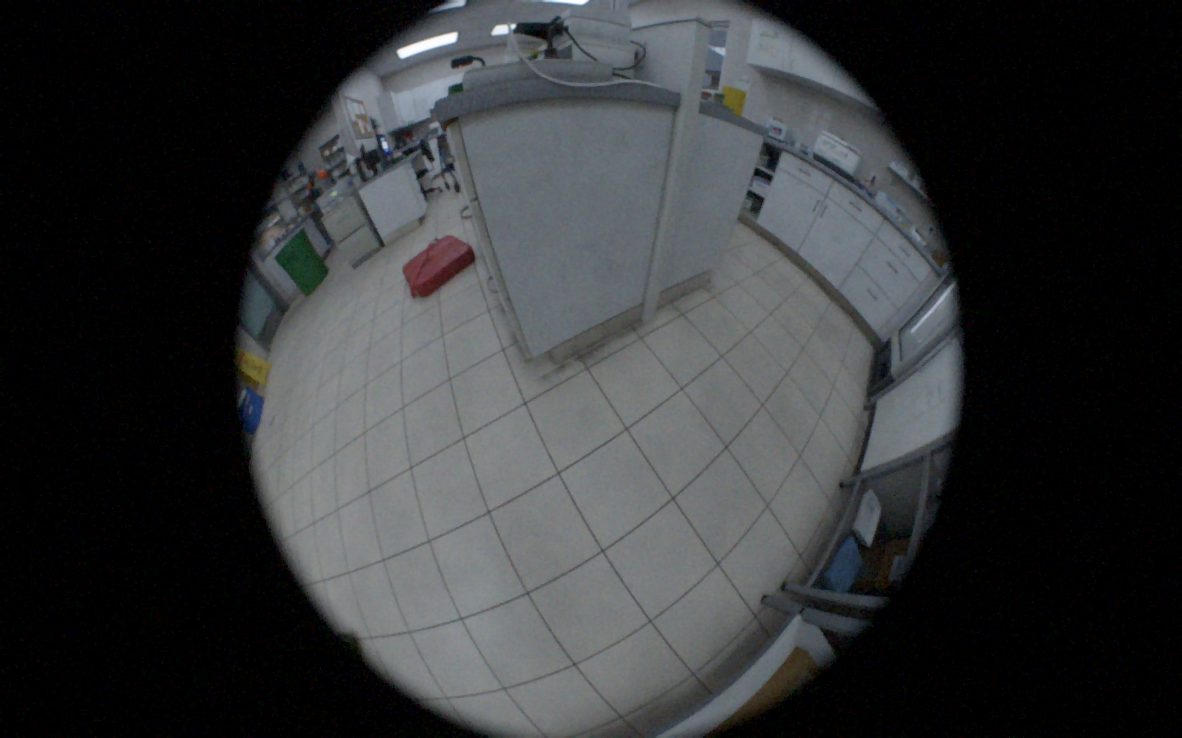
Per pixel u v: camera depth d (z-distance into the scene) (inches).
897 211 26.22
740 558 22.28
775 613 16.50
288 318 51.43
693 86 13.12
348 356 38.87
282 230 40.96
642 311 41.90
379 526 21.70
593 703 11.58
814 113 33.95
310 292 59.18
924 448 9.97
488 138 11.61
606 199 21.52
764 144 58.92
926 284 19.84
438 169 130.81
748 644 14.65
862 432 29.86
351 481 24.31
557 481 28.86
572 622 18.81
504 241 18.97
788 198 51.89
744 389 36.34
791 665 6.97
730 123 19.85
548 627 18.25
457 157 11.43
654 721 9.10
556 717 9.71
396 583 17.54
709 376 37.72
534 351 33.04
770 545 22.54
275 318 46.08
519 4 36.38
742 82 47.28
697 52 9.94
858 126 22.95
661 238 28.96
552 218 20.04
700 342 41.60
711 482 28.50
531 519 25.97
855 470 24.86
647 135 17.47
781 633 10.84
